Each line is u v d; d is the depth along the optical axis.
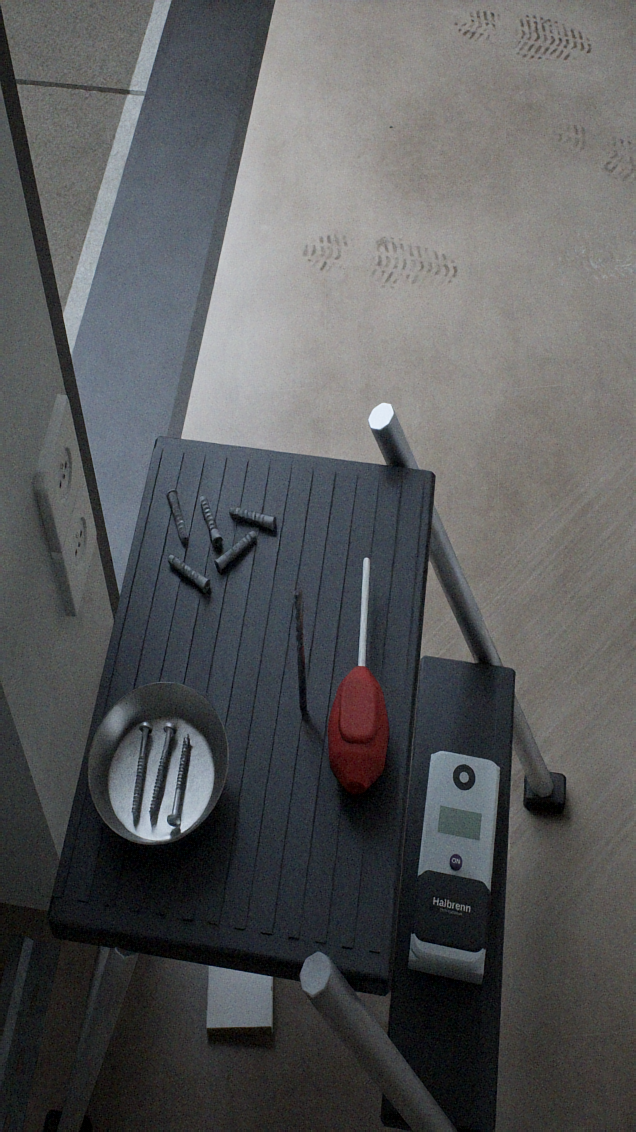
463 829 1.148
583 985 1.343
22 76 2.121
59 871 0.918
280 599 1.029
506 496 1.663
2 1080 1.309
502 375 1.766
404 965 1.119
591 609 1.573
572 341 1.794
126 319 1.833
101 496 1.676
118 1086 1.305
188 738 0.947
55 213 1.953
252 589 1.035
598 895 1.392
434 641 1.557
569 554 1.615
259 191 1.965
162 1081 1.307
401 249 1.894
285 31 2.160
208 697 0.986
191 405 1.755
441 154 1.995
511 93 2.063
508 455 1.696
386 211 1.935
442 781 1.172
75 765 1.339
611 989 1.340
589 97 2.053
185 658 1.003
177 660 1.004
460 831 1.147
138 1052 1.322
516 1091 1.292
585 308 1.824
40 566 1.171
